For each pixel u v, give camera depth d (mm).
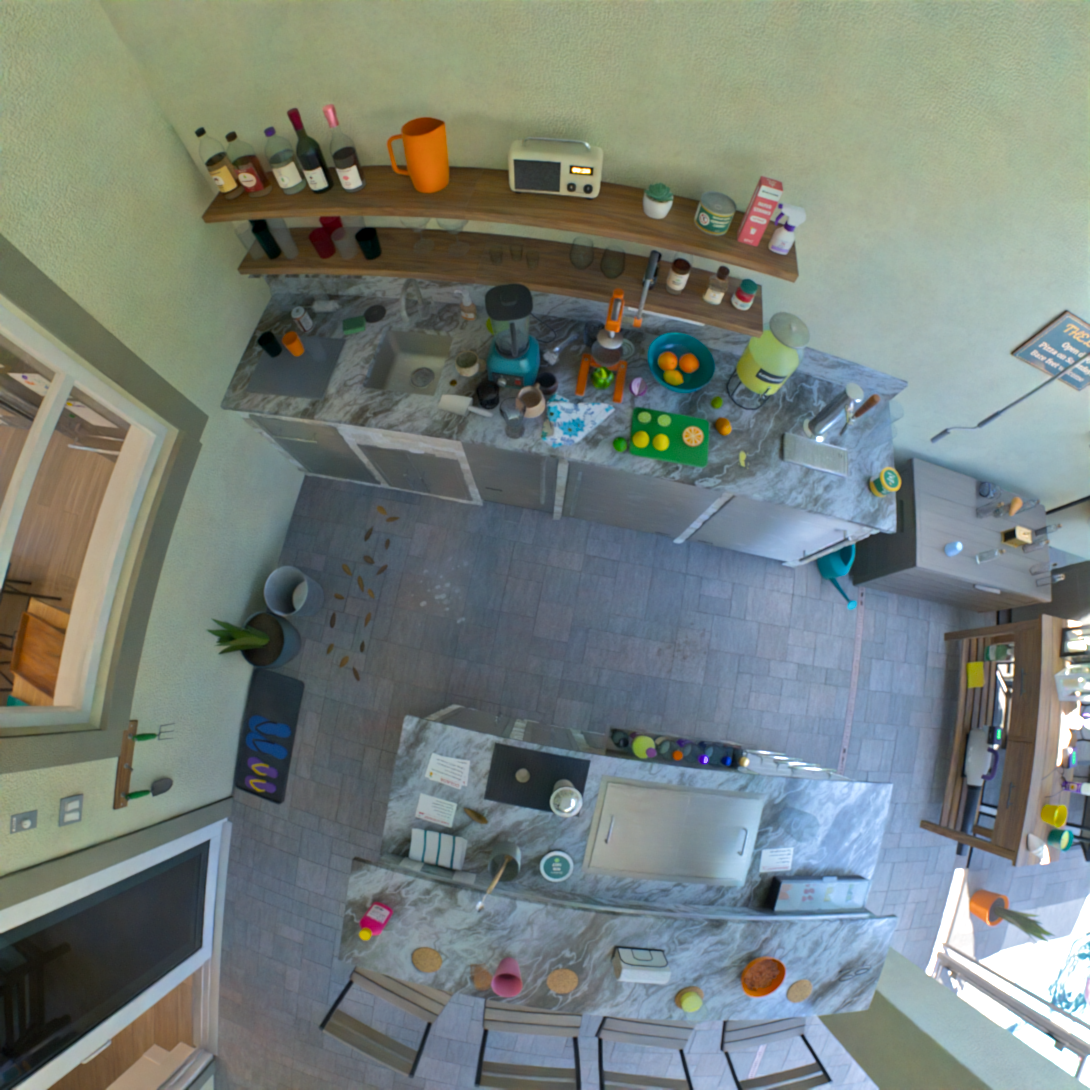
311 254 1564
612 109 1029
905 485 2250
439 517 2717
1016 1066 713
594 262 1541
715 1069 1957
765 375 1607
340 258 1554
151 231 1206
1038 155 696
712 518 2174
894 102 765
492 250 1552
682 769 1566
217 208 1284
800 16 656
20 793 1003
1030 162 725
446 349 2070
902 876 2226
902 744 2422
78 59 665
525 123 1117
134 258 1181
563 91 999
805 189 1113
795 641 2570
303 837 2305
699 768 1585
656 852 1483
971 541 2087
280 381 1888
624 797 1529
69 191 850
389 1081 1930
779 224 1253
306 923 2181
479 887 1364
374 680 2515
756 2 658
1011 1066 721
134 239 1151
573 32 828
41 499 2745
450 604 2610
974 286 1180
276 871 2250
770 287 1538
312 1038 1986
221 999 2012
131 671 1517
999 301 1184
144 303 1294
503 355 1711
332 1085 1898
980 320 1297
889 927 1267
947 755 2396
